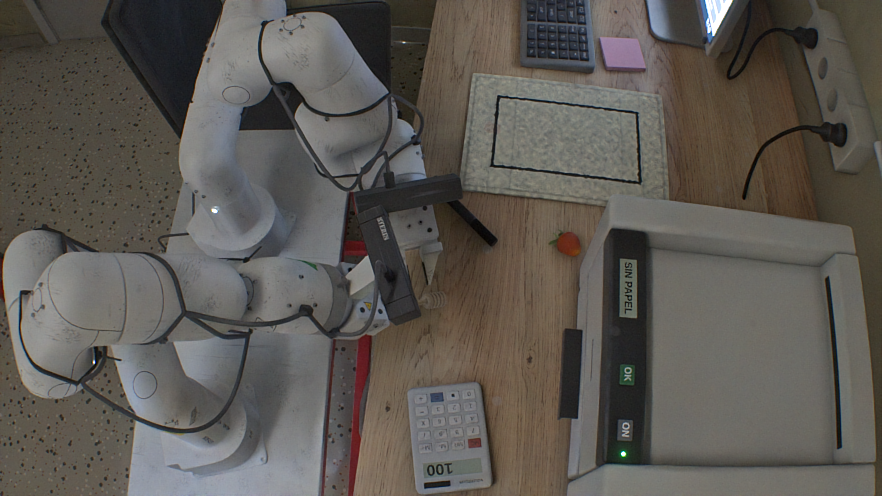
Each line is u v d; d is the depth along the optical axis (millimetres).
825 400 674
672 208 735
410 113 1965
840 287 692
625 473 604
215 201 858
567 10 1148
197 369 946
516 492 803
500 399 858
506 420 846
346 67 656
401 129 812
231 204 879
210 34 1381
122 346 670
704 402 679
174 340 528
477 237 964
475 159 1018
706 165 1025
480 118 1054
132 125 1961
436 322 906
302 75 637
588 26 1133
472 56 1120
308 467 886
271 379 942
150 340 504
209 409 755
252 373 946
